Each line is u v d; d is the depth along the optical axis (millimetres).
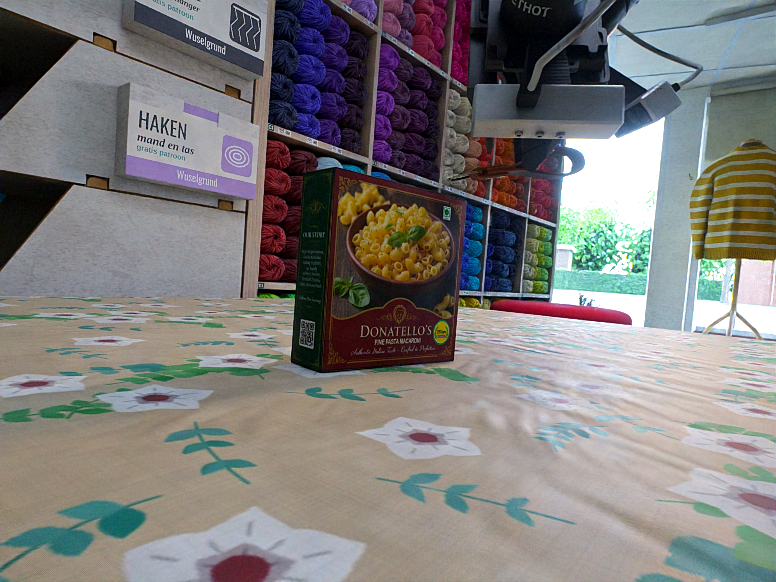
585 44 330
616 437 221
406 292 352
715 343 734
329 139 1231
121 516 123
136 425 190
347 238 313
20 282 753
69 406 207
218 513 128
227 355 347
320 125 1222
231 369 302
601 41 354
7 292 742
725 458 203
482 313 1027
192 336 422
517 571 112
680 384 368
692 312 3535
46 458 154
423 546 119
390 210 336
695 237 3080
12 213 1047
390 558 113
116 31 826
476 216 1843
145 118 828
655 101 406
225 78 986
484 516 137
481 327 708
